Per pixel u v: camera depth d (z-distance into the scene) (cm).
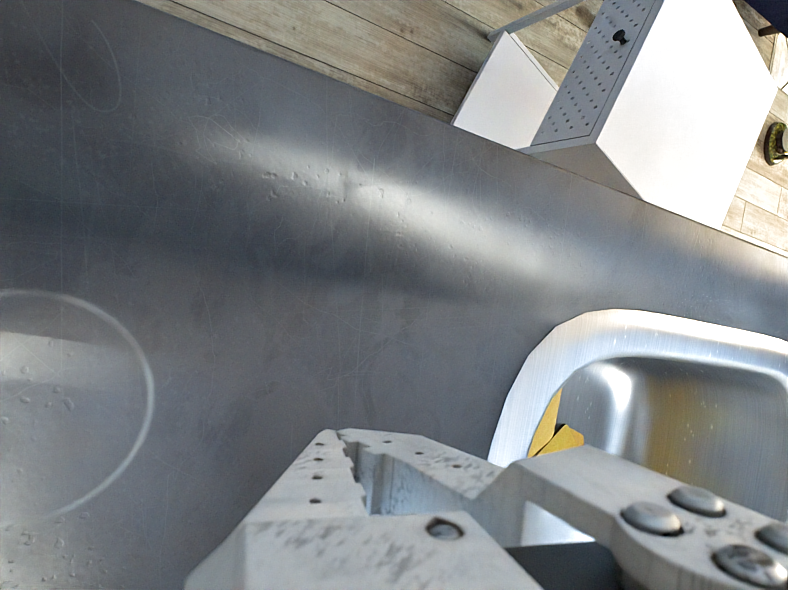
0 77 15.5
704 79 98.0
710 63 98.6
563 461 7.5
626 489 6.7
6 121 15.6
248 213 19.6
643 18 91.9
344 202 21.6
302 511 7.6
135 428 18.3
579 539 7.9
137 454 18.4
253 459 20.6
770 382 45.7
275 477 21.2
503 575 5.2
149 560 19.0
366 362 22.9
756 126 109.3
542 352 28.3
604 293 30.8
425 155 23.4
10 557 16.7
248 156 19.4
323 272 21.4
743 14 201.8
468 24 135.8
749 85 106.4
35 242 16.3
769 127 219.6
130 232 17.6
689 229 34.7
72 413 17.3
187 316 18.8
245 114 19.2
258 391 20.5
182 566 19.6
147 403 18.4
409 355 24.0
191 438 19.3
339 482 8.9
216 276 19.2
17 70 15.7
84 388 17.4
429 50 130.6
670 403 56.5
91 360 17.4
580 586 5.8
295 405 21.3
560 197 28.1
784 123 221.8
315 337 21.5
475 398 26.4
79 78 16.5
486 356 26.5
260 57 19.3
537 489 6.9
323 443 11.1
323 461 10.0
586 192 29.2
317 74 20.5
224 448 20.0
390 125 22.4
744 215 216.6
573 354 29.7
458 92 136.2
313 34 114.7
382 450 10.7
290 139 20.2
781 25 189.4
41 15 15.8
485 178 25.3
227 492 20.2
